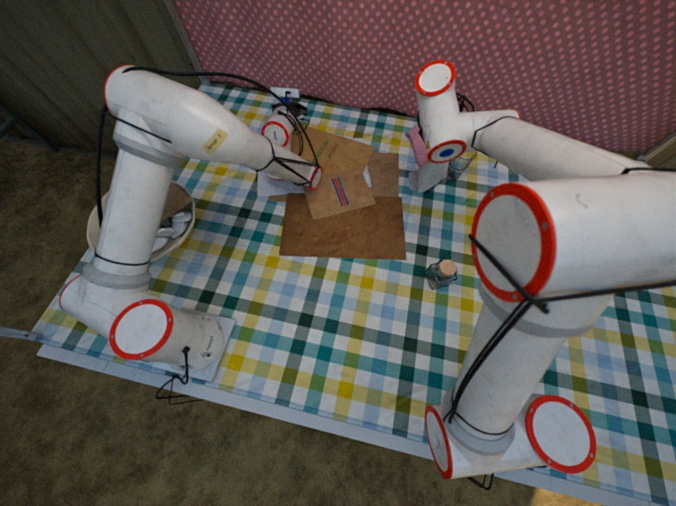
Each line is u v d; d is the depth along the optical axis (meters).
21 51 1.385
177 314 0.550
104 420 1.330
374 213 0.902
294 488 1.236
